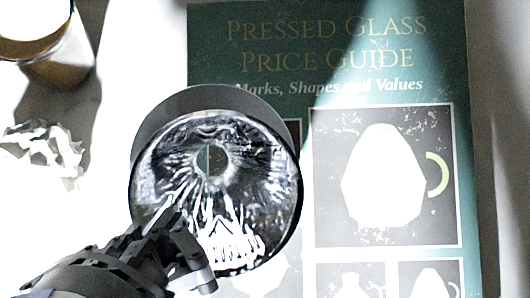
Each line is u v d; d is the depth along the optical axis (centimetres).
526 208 79.8
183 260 61.6
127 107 83.6
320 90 80.0
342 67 80.3
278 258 77.5
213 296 77.2
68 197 82.3
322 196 78.3
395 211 77.7
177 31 84.6
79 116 83.7
